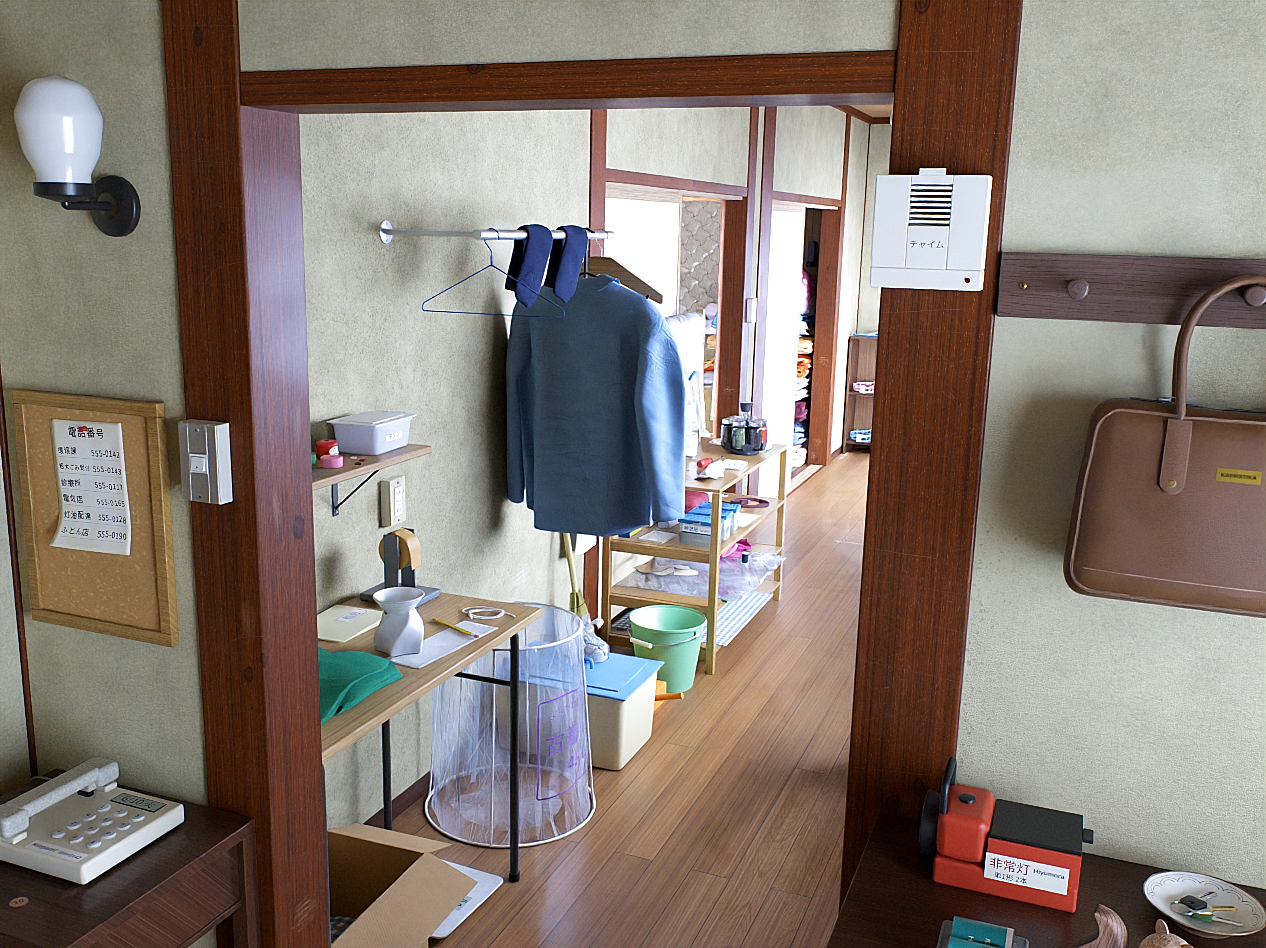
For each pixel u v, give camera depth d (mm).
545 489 3471
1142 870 1328
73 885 1639
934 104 1268
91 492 1845
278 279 1724
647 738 3696
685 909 2795
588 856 3020
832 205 7452
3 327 1869
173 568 1819
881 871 1314
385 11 1506
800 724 3854
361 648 2513
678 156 4744
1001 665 1363
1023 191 1258
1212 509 1138
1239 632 1259
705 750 3647
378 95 1529
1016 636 1351
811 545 6040
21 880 1648
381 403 2929
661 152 4562
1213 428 1144
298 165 1741
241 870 1823
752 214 5785
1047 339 1277
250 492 1730
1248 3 1148
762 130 5828
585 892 2857
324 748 2035
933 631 1378
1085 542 1200
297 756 1885
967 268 1256
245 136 1629
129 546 1828
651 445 3317
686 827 3177
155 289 1736
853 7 1288
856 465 8121
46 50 1729
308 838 1936
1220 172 1185
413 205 2974
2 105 1782
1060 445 1293
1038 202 1254
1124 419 1176
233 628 1793
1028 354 1287
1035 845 1241
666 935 2691
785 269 6664
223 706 1832
